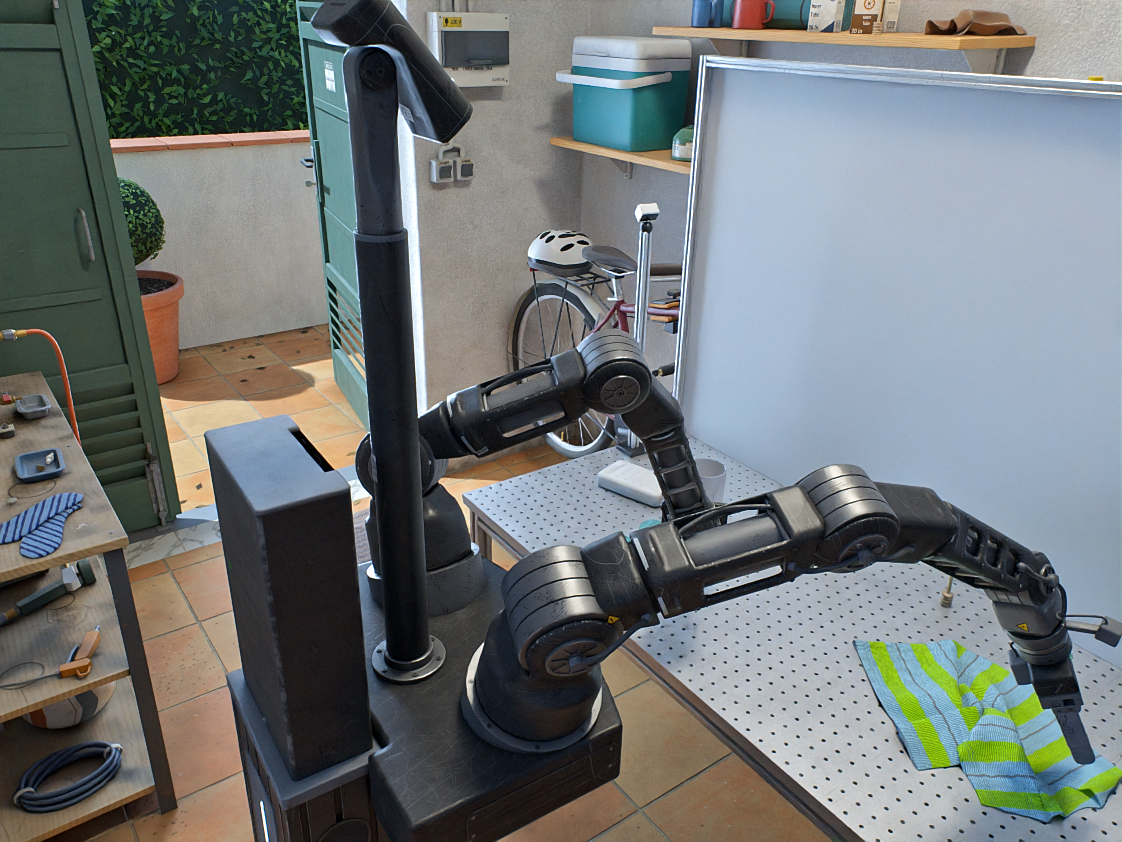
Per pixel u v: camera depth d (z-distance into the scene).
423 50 0.795
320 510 0.837
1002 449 1.536
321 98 3.650
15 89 2.504
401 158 3.095
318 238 4.997
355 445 3.787
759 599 1.604
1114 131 1.288
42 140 2.574
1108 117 1.291
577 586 0.879
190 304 4.719
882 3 2.014
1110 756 1.290
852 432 1.792
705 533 0.916
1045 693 1.120
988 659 1.472
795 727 1.322
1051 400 1.448
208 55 5.118
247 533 0.858
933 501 0.963
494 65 2.987
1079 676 1.441
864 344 1.719
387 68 0.793
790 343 1.872
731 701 1.367
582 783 0.998
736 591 0.914
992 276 1.481
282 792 0.930
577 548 0.919
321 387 4.347
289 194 4.817
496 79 3.008
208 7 5.054
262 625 0.897
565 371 1.161
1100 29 1.914
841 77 1.608
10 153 2.548
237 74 5.246
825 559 0.904
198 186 4.537
